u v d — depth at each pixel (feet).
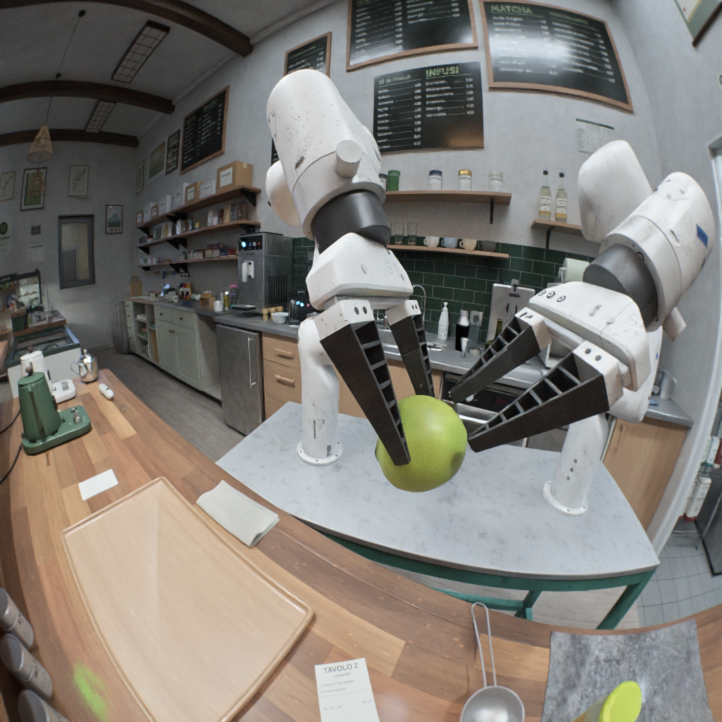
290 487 1.942
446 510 1.748
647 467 2.686
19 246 8.312
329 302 0.529
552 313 0.587
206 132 9.225
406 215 6.142
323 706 0.622
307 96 0.613
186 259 10.786
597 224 1.283
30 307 6.276
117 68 6.174
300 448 2.348
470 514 1.695
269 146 7.800
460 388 0.704
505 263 5.213
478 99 4.629
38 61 2.892
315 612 0.979
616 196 0.544
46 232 9.703
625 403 1.201
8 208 7.035
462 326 4.854
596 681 0.403
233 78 8.080
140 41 5.379
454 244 5.282
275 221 8.207
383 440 0.568
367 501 1.848
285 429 2.681
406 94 5.400
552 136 4.058
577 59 3.076
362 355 0.505
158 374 11.368
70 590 0.719
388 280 0.672
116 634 0.651
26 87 3.419
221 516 1.387
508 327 0.709
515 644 0.751
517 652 0.715
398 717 0.581
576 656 0.574
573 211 4.214
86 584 0.783
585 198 1.127
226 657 0.733
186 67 7.978
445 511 1.740
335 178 0.595
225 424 8.136
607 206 0.591
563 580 1.139
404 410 0.634
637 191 0.483
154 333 11.442
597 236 1.329
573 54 3.083
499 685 0.612
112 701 0.387
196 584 0.995
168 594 0.912
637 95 2.449
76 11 2.286
